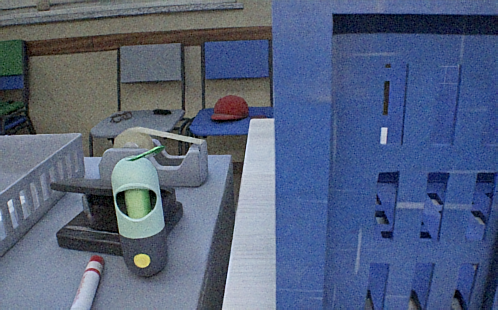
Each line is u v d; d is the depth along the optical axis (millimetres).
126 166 340
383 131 715
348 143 206
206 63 2307
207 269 405
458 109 193
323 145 194
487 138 460
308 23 176
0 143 624
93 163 678
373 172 209
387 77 452
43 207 500
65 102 2500
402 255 223
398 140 475
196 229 463
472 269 321
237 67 2300
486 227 212
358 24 186
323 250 213
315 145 194
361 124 202
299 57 182
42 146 621
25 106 2386
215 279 461
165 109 2329
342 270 231
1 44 2350
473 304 228
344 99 198
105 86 2453
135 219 348
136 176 338
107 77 2434
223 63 2302
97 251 418
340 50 191
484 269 219
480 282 222
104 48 2362
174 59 2315
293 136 194
